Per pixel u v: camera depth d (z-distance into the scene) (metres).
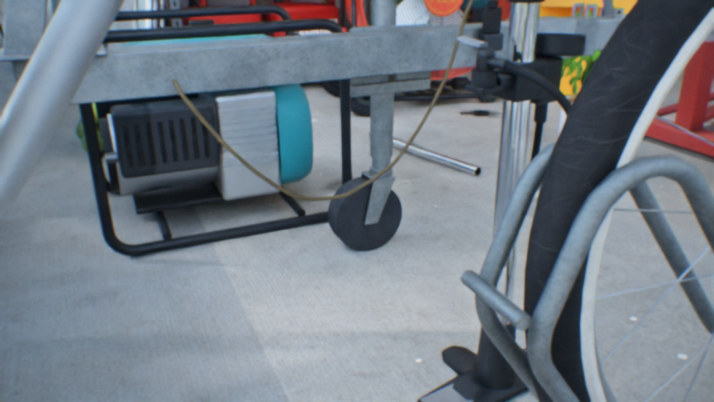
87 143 1.220
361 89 1.193
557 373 0.512
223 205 1.592
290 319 1.100
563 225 0.497
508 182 0.789
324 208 1.564
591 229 0.469
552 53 0.749
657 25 0.468
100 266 1.296
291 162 1.496
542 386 0.519
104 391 0.931
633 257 1.297
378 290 1.188
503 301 0.501
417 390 0.920
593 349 0.551
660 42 0.467
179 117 1.301
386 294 1.174
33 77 0.326
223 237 1.391
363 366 0.974
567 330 0.528
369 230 1.325
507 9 2.554
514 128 0.763
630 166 0.471
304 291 1.188
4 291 1.209
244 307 1.139
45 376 0.966
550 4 2.632
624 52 0.474
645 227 1.432
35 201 1.637
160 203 1.439
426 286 1.199
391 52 1.114
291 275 1.247
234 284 1.218
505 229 0.541
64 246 1.387
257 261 1.305
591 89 0.486
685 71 1.472
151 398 0.914
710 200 0.509
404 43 1.117
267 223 1.428
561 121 2.046
